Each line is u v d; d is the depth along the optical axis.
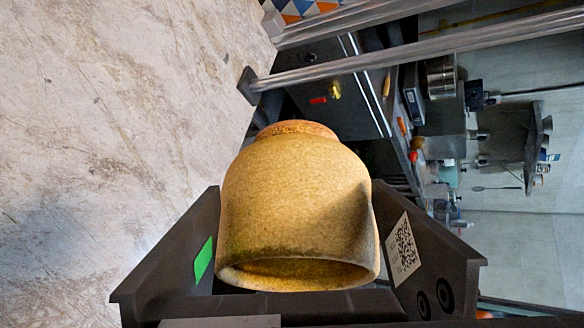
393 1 0.565
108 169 0.391
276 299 0.063
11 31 0.315
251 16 0.658
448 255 0.074
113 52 0.403
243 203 0.129
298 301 0.063
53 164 0.341
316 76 0.555
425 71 1.709
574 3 1.475
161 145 0.458
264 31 0.696
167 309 0.061
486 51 1.802
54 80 0.345
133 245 0.414
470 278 0.067
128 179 0.412
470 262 0.066
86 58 0.374
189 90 0.507
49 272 0.333
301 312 0.059
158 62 0.459
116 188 0.398
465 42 0.425
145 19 0.444
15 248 0.310
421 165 2.051
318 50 1.036
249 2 0.654
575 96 1.918
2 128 0.306
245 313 0.059
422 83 1.704
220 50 0.573
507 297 3.010
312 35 0.676
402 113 1.597
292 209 0.120
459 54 1.862
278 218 0.119
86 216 0.367
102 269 0.379
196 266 0.096
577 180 2.636
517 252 3.158
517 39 0.403
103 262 0.381
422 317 0.089
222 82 0.574
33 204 0.324
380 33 1.132
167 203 0.462
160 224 0.450
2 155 0.305
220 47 0.573
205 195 0.121
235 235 0.124
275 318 0.058
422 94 1.688
